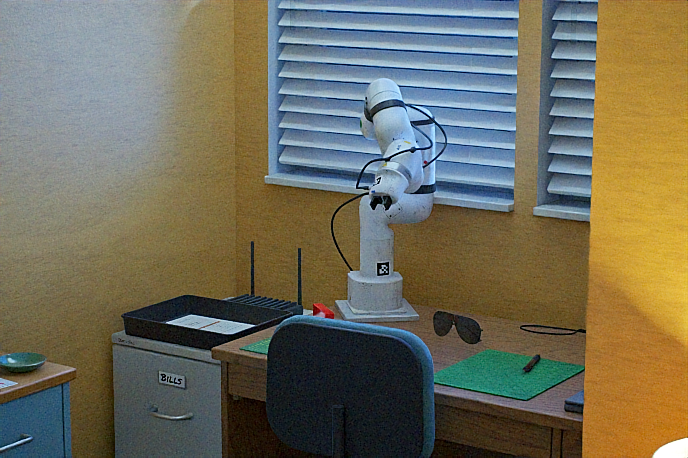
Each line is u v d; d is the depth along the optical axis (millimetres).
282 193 4052
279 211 4067
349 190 3905
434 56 3794
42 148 3526
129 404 3766
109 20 3662
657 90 1833
